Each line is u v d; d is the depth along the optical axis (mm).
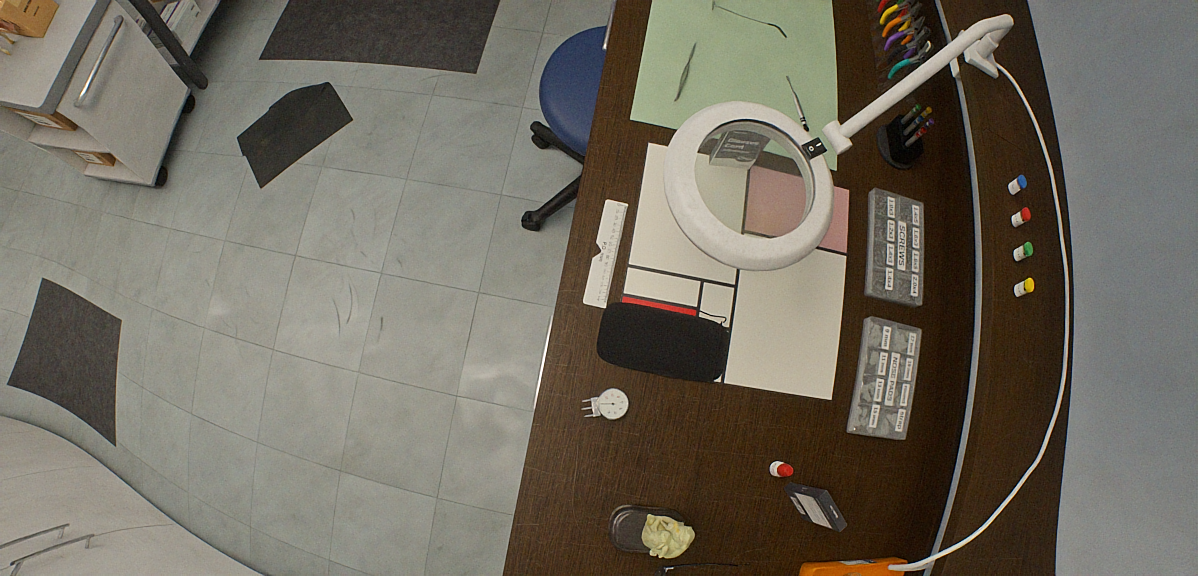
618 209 873
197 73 1817
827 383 822
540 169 1846
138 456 1625
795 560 768
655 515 733
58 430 1617
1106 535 384
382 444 1673
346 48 1936
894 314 845
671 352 820
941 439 763
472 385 1712
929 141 909
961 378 747
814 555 769
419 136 1869
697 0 952
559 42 1944
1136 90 431
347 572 1585
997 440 451
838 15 961
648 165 887
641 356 818
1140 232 406
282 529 1607
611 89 915
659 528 690
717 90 913
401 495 1643
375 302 1759
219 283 1767
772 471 784
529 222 1753
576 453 804
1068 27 513
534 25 1959
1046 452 444
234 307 1751
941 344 834
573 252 861
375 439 1676
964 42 449
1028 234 498
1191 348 358
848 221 873
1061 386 456
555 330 838
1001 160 516
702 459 802
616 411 804
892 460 797
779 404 818
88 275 1769
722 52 929
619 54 929
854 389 821
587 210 874
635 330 826
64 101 1053
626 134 899
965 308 774
